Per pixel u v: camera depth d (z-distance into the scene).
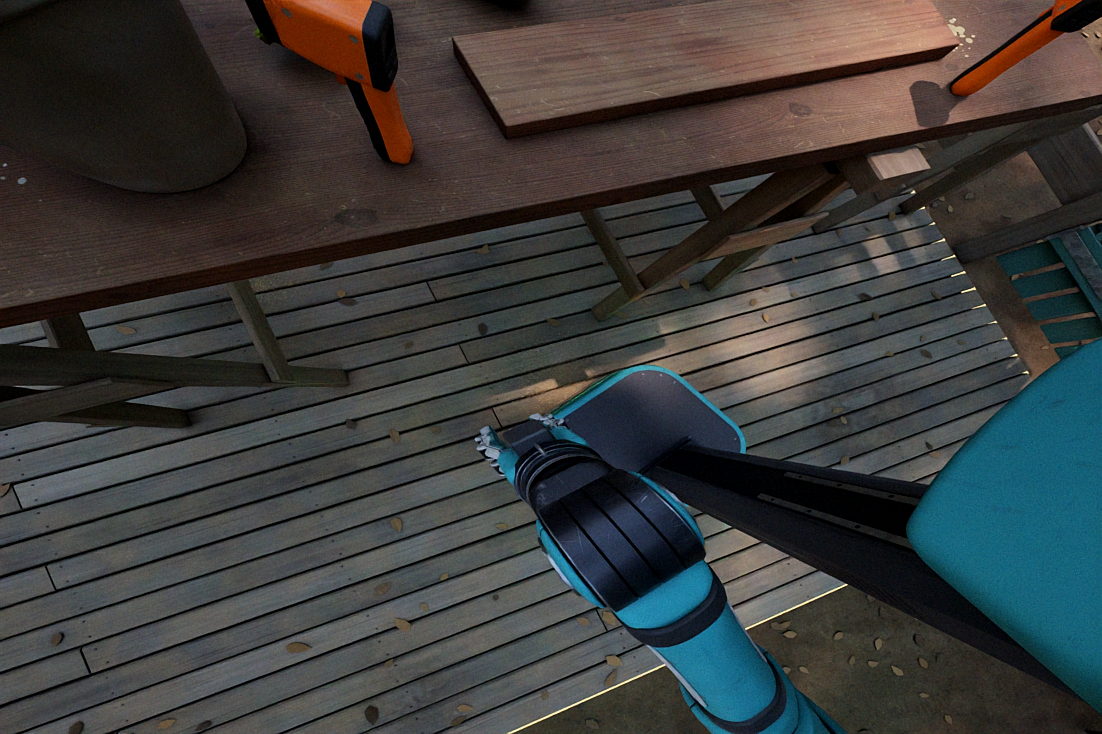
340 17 0.225
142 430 0.970
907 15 0.455
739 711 0.199
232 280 0.352
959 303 1.388
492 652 1.007
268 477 0.993
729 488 0.586
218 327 1.045
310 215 0.340
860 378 1.283
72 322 0.785
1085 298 1.207
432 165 0.363
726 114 0.420
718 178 0.431
